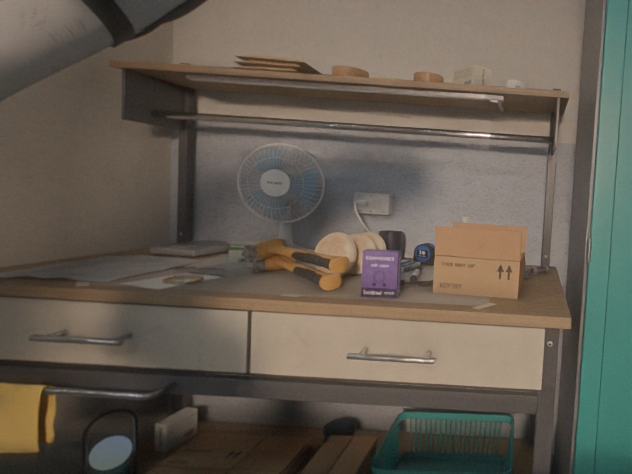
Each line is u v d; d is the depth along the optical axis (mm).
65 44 322
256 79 1149
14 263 981
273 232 1401
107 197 1185
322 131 1385
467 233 930
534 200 1406
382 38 1371
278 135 1384
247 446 1216
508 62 1381
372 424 1441
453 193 1402
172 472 1091
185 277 923
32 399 761
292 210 1197
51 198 1048
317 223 1401
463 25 1372
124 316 813
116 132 1199
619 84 941
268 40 1367
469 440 1295
